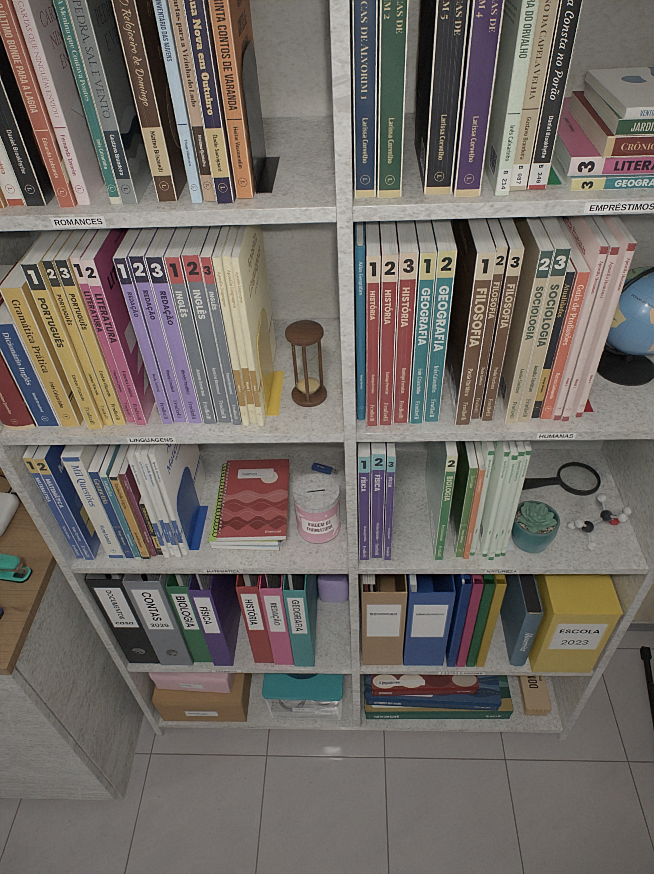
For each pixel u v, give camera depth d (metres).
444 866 1.496
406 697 1.614
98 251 0.791
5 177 0.711
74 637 1.359
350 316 0.792
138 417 0.954
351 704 1.711
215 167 0.683
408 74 0.877
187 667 1.471
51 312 0.820
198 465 1.294
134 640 1.408
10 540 1.290
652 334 0.894
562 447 1.364
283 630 1.357
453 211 0.694
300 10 0.829
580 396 0.911
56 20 0.649
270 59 0.869
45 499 1.094
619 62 0.859
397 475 1.331
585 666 1.399
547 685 1.726
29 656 1.174
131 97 0.704
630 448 1.215
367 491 1.047
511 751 1.674
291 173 0.768
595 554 1.168
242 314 0.815
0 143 0.686
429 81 0.643
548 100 0.640
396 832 1.551
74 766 1.419
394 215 0.700
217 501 1.263
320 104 0.907
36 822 1.601
